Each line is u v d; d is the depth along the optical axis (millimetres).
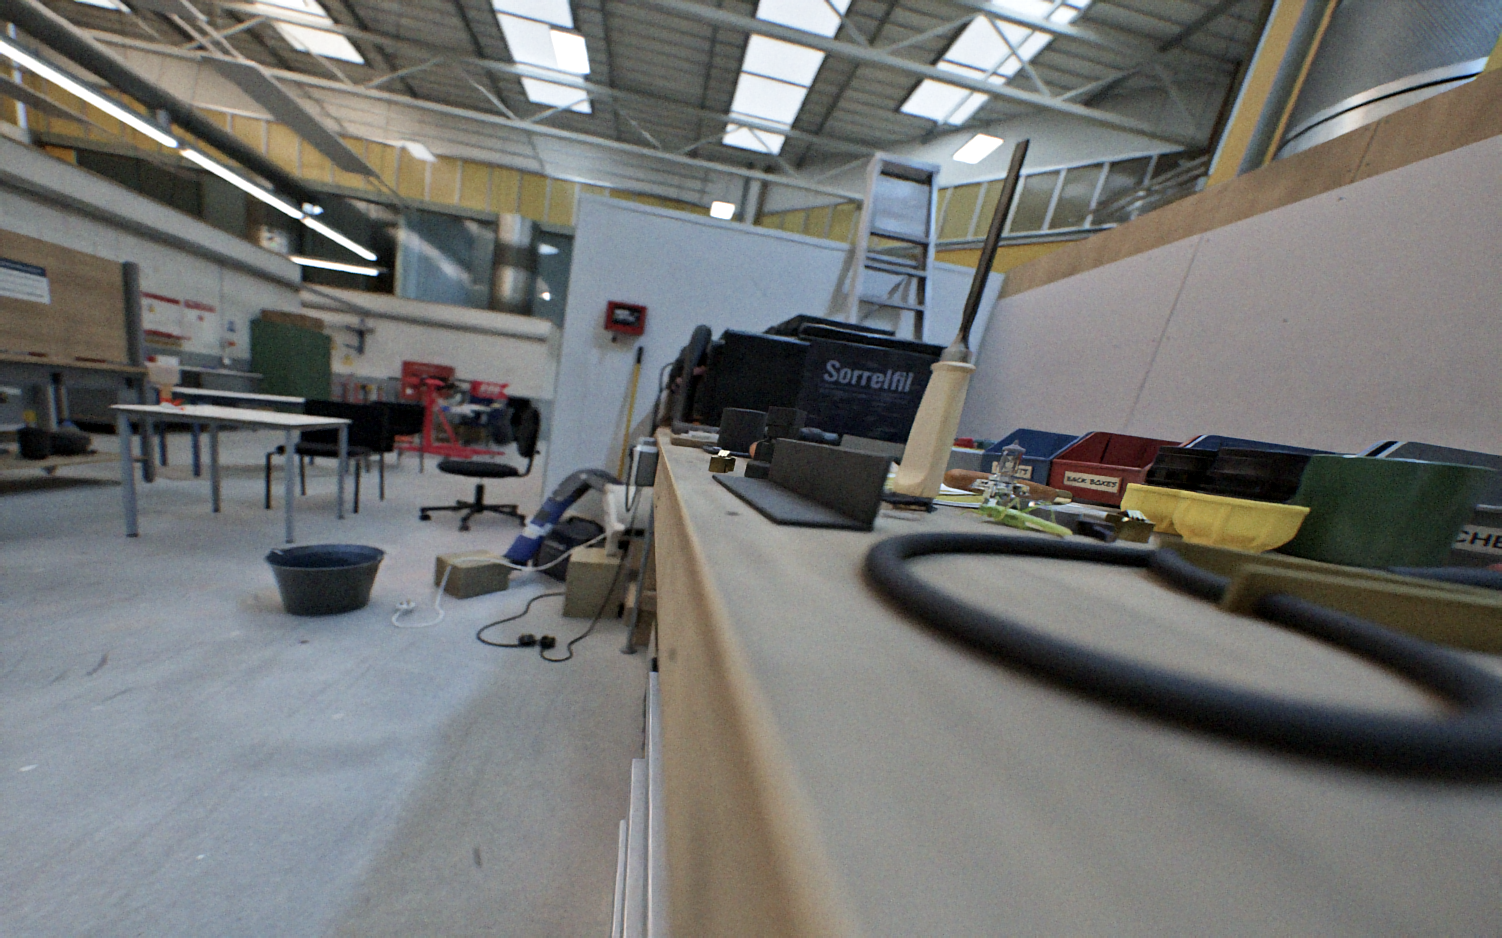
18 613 1484
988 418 2965
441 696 1334
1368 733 83
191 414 2137
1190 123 7668
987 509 355
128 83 6935
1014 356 2836
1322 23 2384
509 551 2199
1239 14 6499
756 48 8028
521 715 1295
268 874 808
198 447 3445
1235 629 161
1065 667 99
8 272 2347
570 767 1130
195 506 2790
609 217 2679
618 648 1728
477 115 9085
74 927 701
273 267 6982
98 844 823
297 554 1790
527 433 3106
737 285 2860
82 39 6294
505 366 9874
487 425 7545
